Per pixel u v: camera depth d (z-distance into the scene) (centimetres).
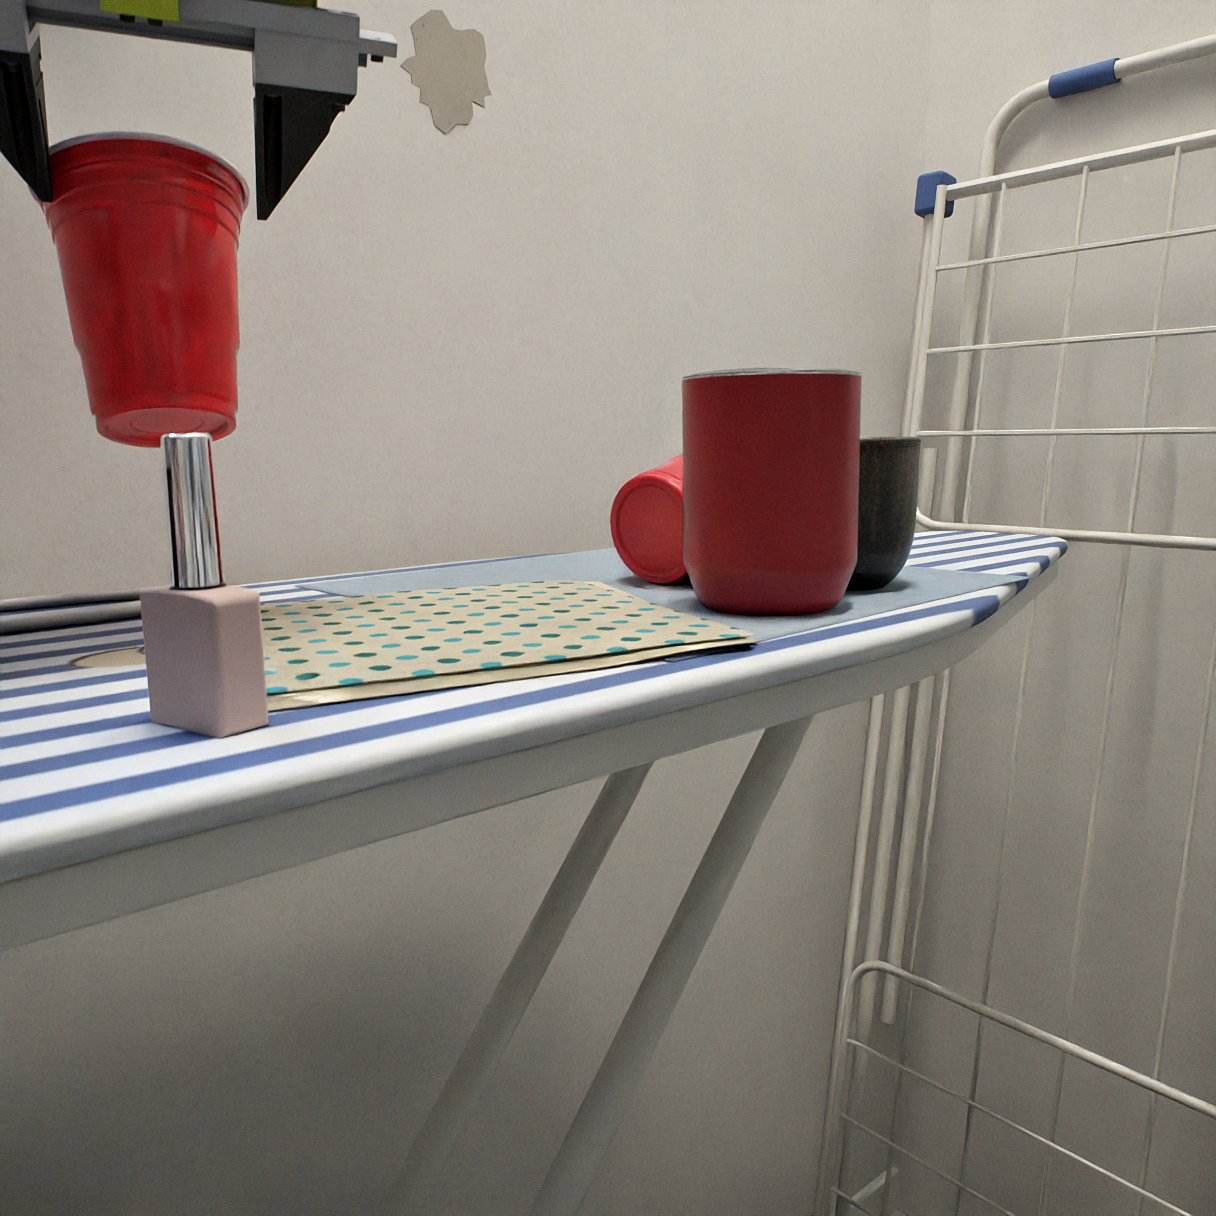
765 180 94.7
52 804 24.5
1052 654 105.9
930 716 106.5
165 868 25.6
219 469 65.4
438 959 80.7
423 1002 80.3
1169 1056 101.6
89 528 60.8
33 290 57.6
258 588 59.7
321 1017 74.6
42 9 41.2
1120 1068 85.5
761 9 91.9
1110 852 103.7
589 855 64.0
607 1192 96.3
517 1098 87.7
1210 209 90.2
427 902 79.4
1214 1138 99.2
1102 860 104.4
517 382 79.4
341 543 71.4
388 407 72.5
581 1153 52.7
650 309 87.4
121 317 44.4
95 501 60.9
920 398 101.5
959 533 85.3
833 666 41.6
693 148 88.5
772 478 45.6
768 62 93.2
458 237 74.6
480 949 83.3
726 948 103.5
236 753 28.3
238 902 69.5
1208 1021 98.4
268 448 67.3
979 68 104.5
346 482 71.1
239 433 65.9
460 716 31.7
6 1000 60.8
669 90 86.0
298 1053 73.7
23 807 24.3
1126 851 102.4
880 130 104.7
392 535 73.9
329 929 74.2
